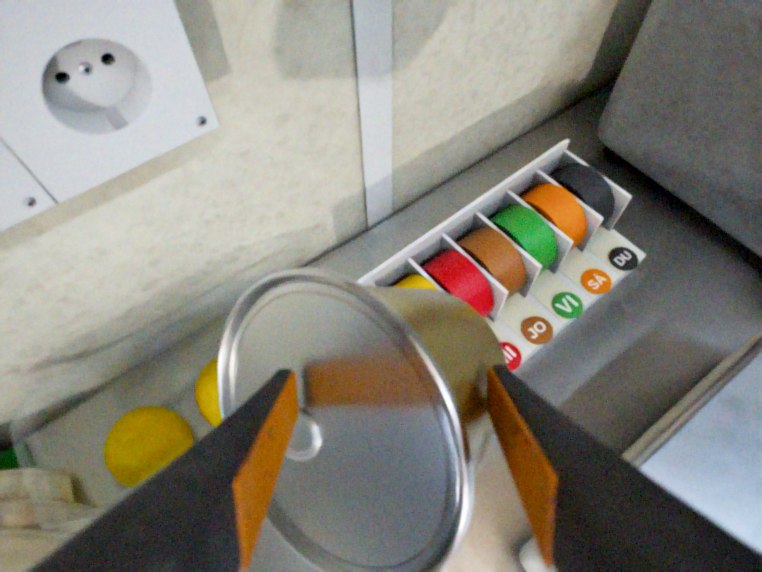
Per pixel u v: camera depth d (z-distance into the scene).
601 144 0.508
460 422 0.104
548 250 0.382
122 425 0.335
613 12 0.468
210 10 0.243
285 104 0.311
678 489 0.262
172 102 0.219
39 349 0.328
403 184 0.456
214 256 0.369
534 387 0.380
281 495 0.150
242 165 0.324
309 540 0.146
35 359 0.332
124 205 0.291
